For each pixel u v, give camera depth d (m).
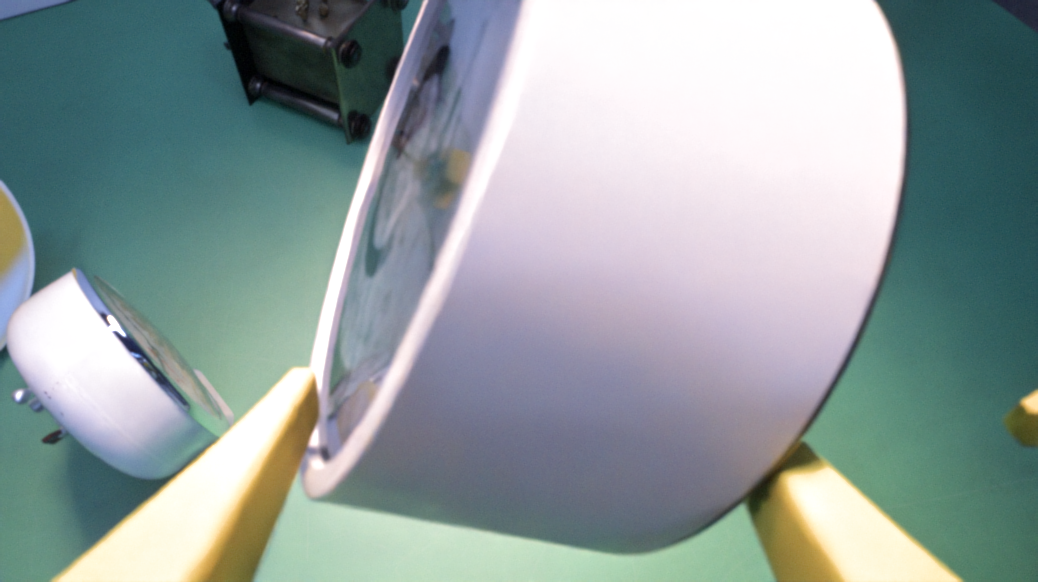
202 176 0.541
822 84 0.077
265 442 0.088
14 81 0.576
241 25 0.532
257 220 0.524
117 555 0.068
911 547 0.073
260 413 0.095
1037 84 0.684
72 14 0.622
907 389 0.495
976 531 0.446
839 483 0.084
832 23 0.082
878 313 0.527
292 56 0.538
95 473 0.419
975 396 0.497
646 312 0.071
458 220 0.066
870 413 0.483
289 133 0.571
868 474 0.460
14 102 0.564
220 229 0.517
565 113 0.064
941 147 0.627
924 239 0.569
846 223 0.077
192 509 0.075
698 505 0.088
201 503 0.076
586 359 0.071
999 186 0.607
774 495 0.087
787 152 0.073
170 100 0.579
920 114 0.647
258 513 0.084
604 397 0.074
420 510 0.090
